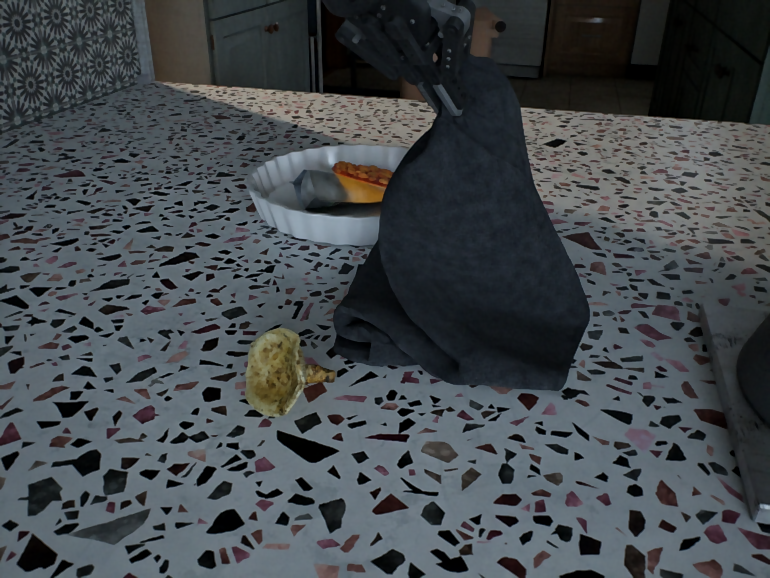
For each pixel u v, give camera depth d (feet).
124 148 3.594
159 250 2.520
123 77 4.759
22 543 1.349
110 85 4.636
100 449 1.586
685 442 1.633
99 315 2.110
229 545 1.350
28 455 1.566
